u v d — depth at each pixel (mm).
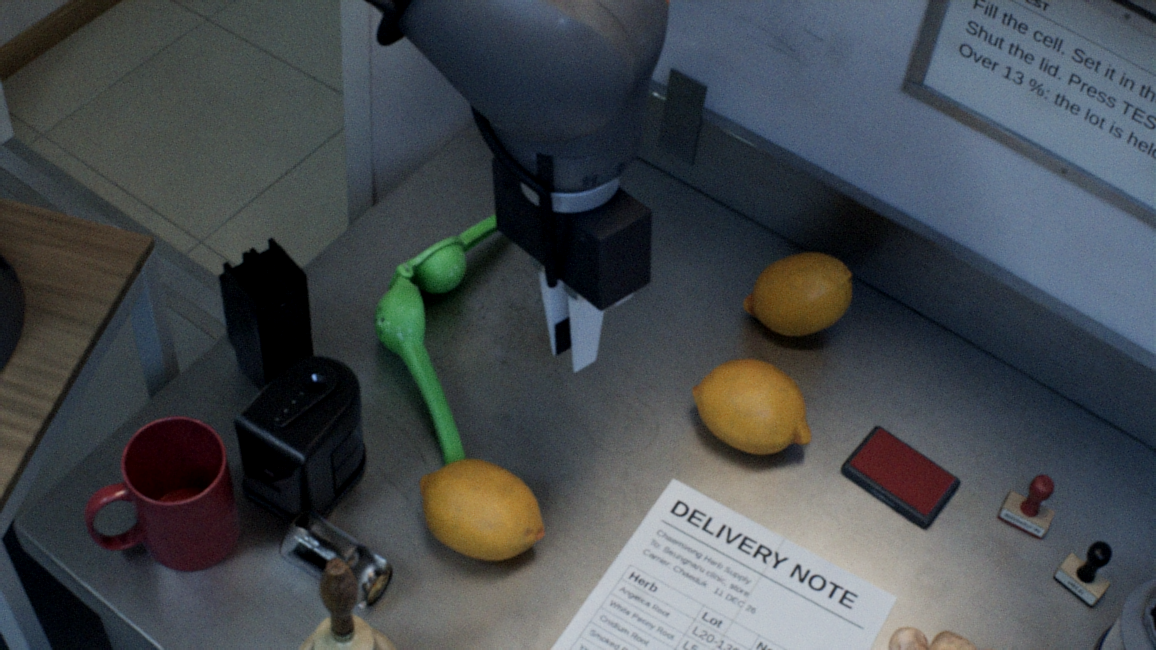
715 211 1401
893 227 1291
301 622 1079
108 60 2765
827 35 1227
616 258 985
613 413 1235
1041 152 1150
